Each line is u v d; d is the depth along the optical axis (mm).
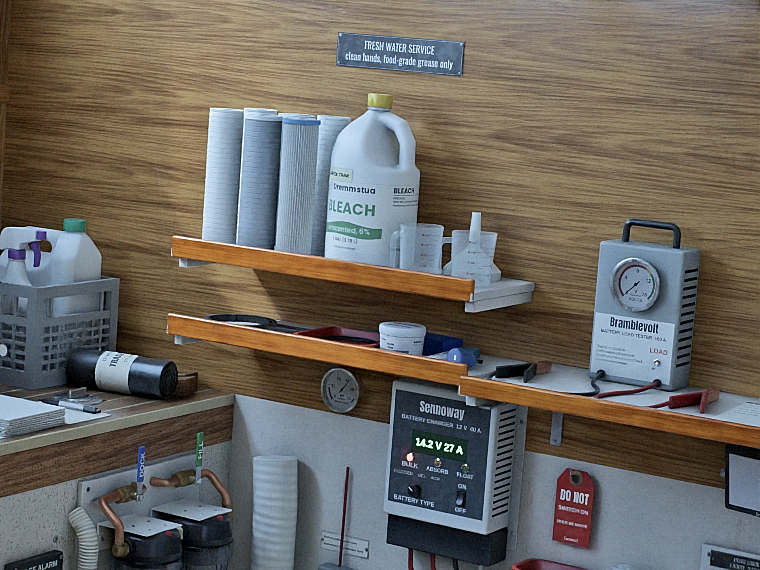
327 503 3662
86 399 3578
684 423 2939
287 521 3622
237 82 3694
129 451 3491
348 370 3588
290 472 3621
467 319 3478
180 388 3684
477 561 3427
